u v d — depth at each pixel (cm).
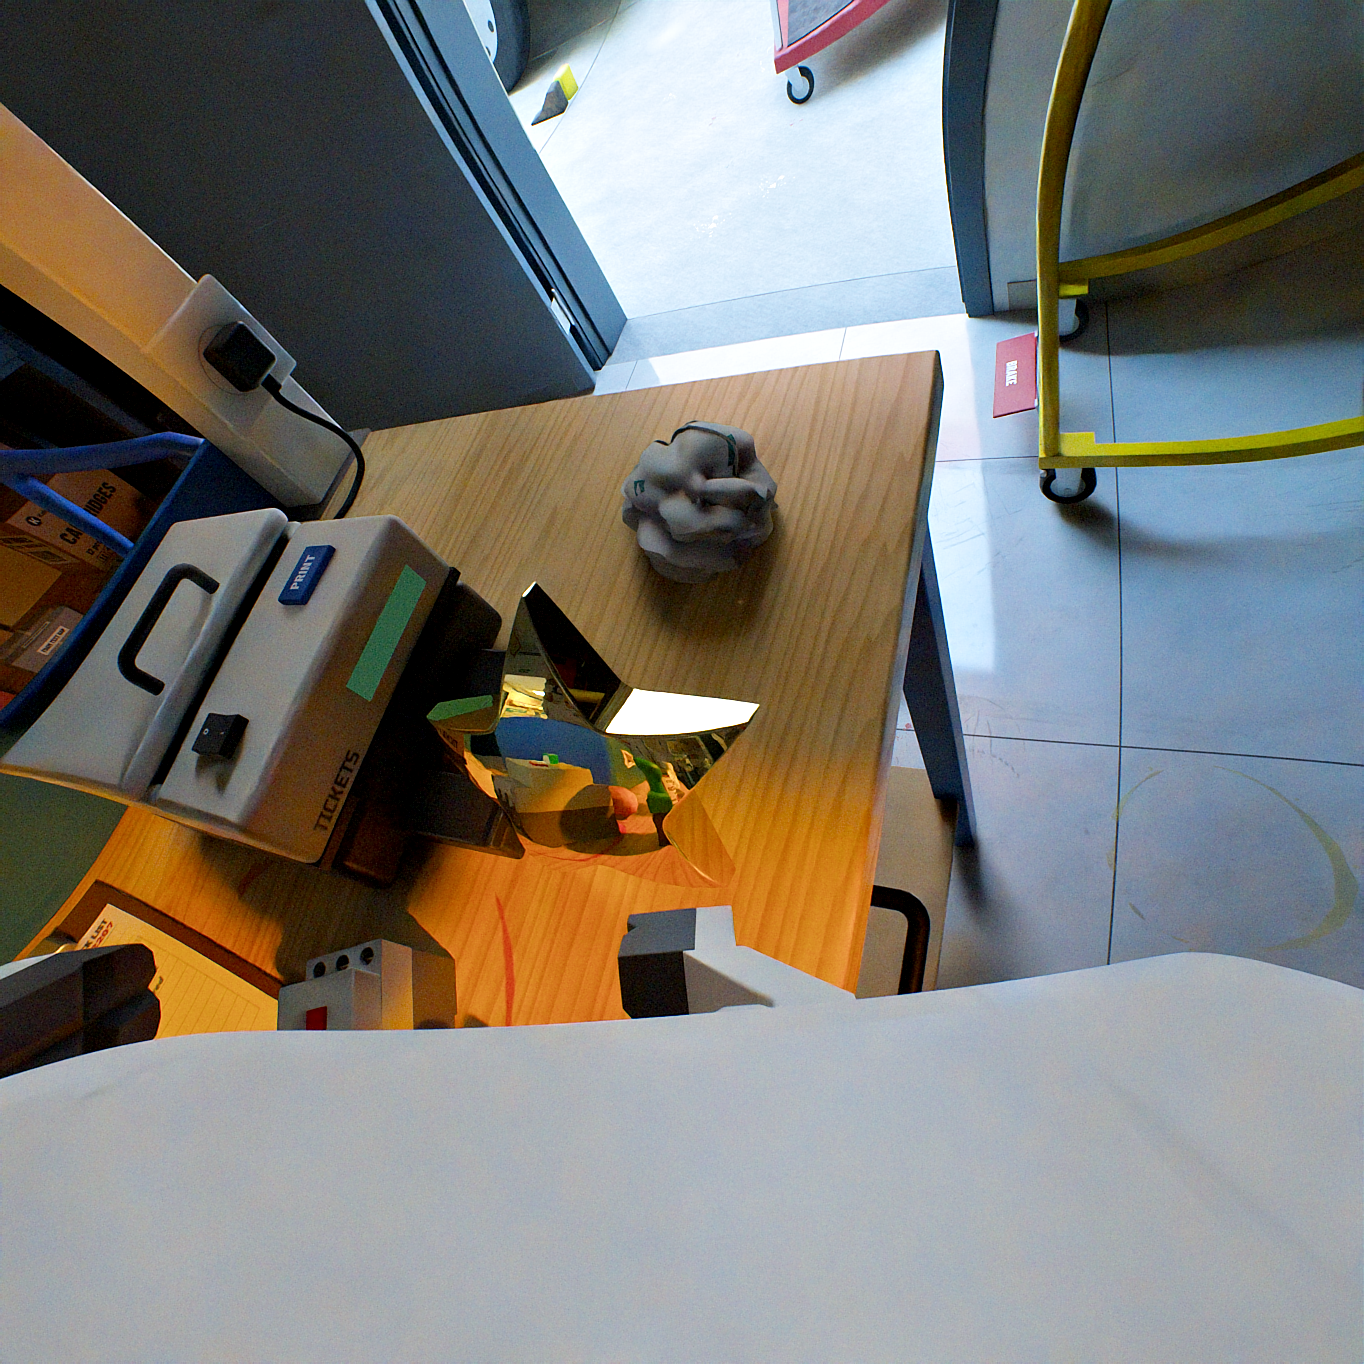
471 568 48.3
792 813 31.5
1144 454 111.0
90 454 72.3
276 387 52.2
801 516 39.4
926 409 39.7
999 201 138.2
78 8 145.5
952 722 72.5
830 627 35.3
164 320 47.5
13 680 206.5
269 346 53.3
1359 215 134.6
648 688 37.8
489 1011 32.5
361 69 139.2
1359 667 99.7
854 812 30.5
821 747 32.5
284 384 55.7
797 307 188.3
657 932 9.3
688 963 8.5
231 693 34.0
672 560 38.2
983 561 131.6
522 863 35.7
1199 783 100.1
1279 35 120.2
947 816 91.2
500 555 47.8
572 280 191.1
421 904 36.8
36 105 158.1
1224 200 132.6
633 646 39.6
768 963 7.9
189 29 142.0
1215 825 96.7
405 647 36.8
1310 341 127.1
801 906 29.5
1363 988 85.2
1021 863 105.3
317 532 37.8
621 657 39.6
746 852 31.5
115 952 10.1
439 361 199.3
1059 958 97.2
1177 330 138.9
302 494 59.2
